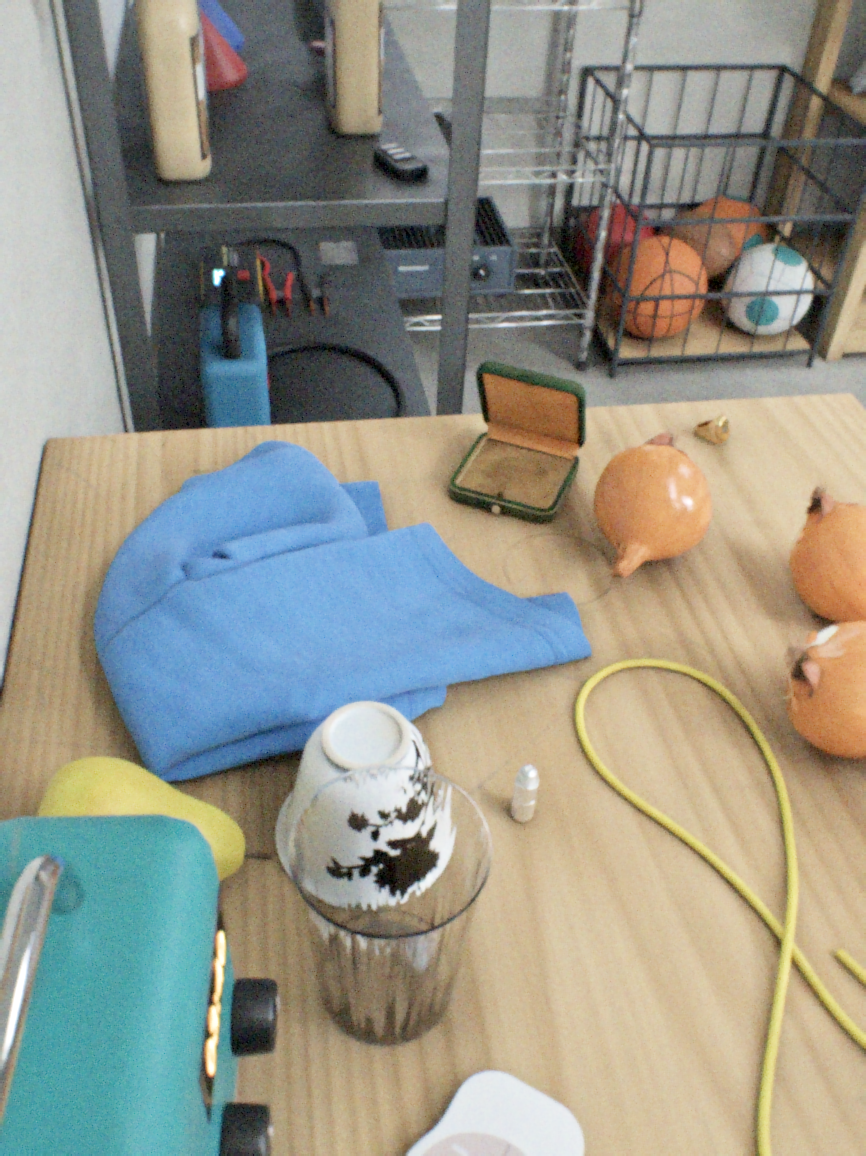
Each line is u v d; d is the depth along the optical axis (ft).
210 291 5.486
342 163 3.923
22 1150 0.919
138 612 1.934
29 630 2.090
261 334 4.532
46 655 2.042
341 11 3.824
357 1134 1.423
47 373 2.695
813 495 2.174
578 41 8.501
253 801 1.813
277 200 3.654
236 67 4.505
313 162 3.919
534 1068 1.498
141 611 1.933
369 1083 1.473
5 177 2.386
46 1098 0.951
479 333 9.015
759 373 8.719
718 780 1.887
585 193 9.344
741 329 8.916
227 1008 1.282
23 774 1.834
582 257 9.071
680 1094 1.480
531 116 8.830
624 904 1.696
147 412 4.075
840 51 8.891
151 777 1.633
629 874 1.737
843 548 2.057
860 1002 1.591
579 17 8.384
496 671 1.987
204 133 3.660
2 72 2.440
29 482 2.388
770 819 1.830
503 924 1.661
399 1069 1.489
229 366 4.302
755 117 9.143
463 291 3.957
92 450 2.539
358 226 3.742
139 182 3.719
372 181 3.811
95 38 3.212
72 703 1.957
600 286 9.390
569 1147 1.397
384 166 3.880
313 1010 1.547
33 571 2.216
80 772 1.578
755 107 9.086
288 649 1.915
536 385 2.342
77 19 3.171
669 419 2.743
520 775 1.736
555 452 2.544
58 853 1.137
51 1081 0.962
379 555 2.148
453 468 2.546
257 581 1.960
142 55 3.457
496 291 8.291
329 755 1.582
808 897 1.720
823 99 8.267
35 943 0.945
